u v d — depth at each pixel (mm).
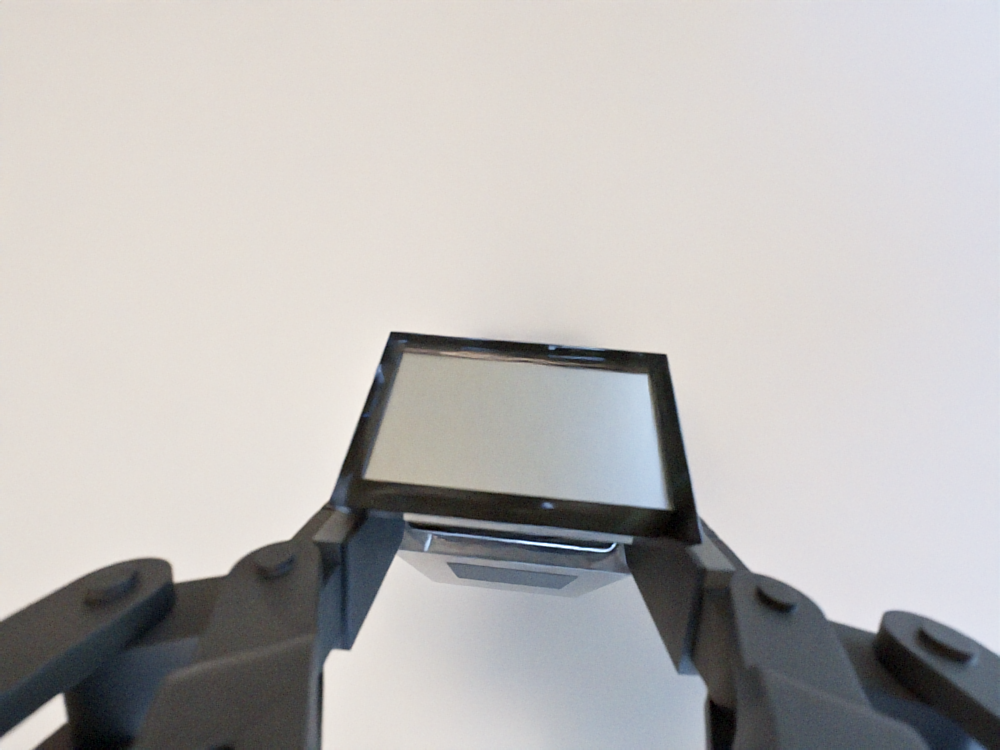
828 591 234
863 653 53
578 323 225
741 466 231
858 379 235
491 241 222
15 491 209
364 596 72
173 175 213
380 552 80
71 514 211
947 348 238
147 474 213
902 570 237
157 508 213
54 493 211
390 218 219
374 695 220
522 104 223
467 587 223
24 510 210
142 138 212
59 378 210
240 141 215
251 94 215
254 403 216
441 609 222
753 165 231
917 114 236
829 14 233
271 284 216
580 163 225
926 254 237
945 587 238
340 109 218
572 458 71
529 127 223
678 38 228
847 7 233
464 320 222
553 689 226
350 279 218
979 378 239
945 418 238
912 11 235
